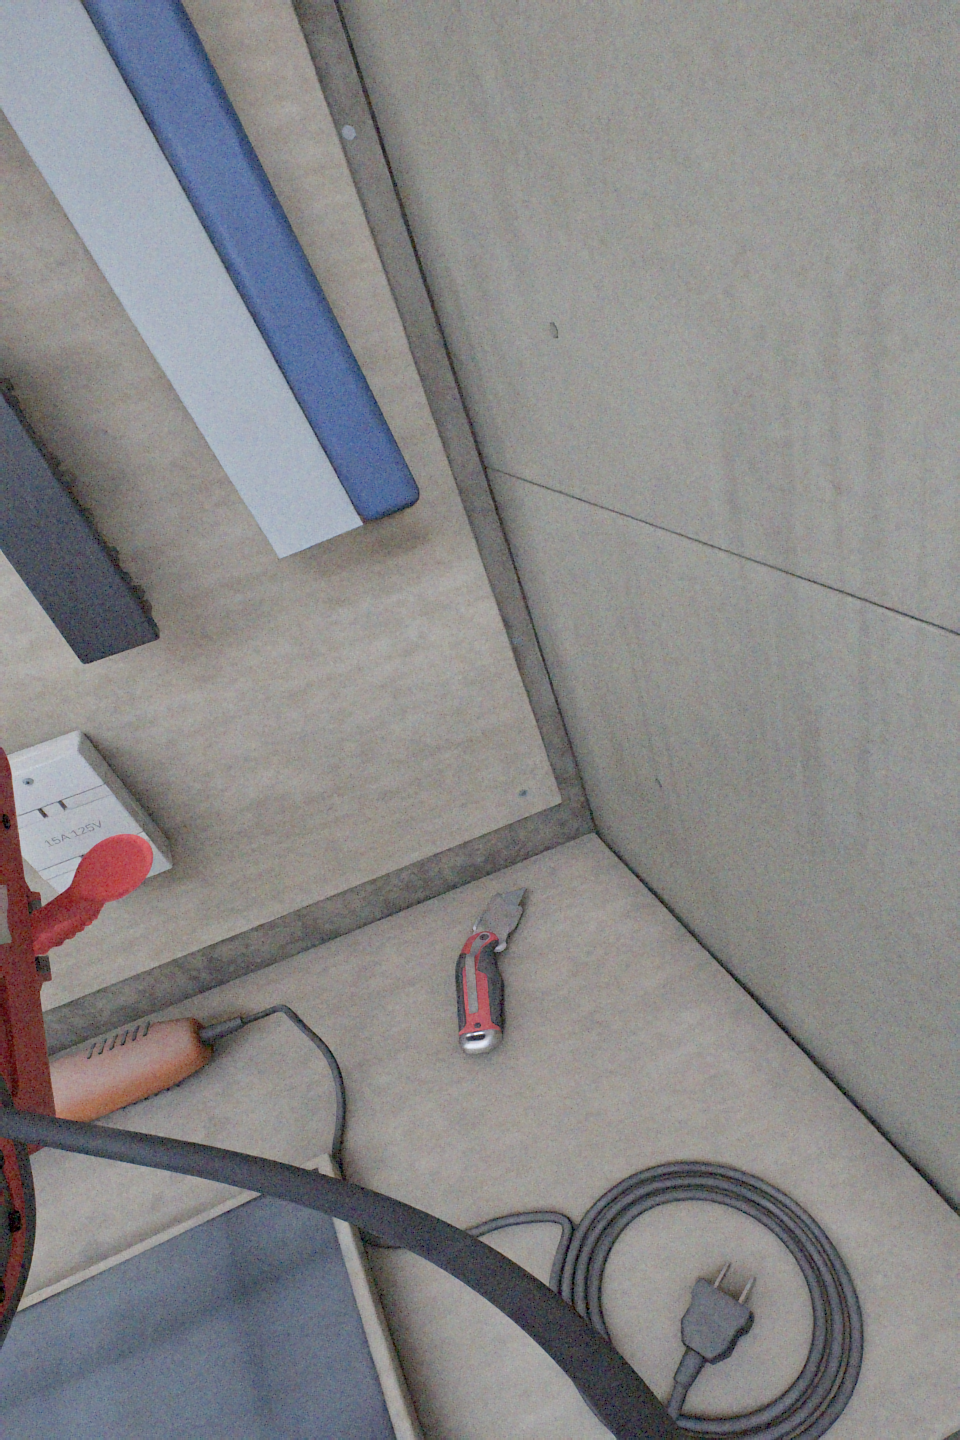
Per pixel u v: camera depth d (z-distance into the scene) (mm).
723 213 224
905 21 153
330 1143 523
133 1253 467
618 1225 434
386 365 455
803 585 276
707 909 550
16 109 317
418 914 688
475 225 363
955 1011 321
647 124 233
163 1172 533
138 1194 524
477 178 340
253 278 363
